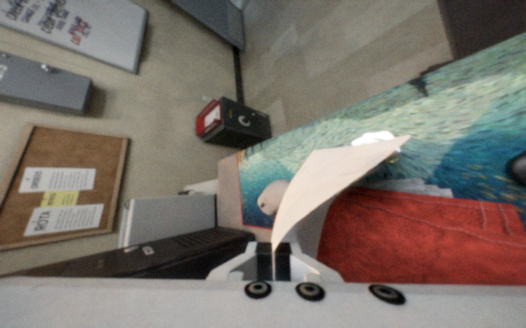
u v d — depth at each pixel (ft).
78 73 3.016
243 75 6.455
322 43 3.797
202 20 5.385
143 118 3.534
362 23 3.152
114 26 3.712
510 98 0.443
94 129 2.912
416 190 0.534
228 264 0.222
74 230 2.354
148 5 4.598
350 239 0.513
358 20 3.221
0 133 2.220
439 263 0.371
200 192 2.185
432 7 2.400
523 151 0.418
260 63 5.654
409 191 0.547
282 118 4.459
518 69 0.440
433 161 0.536
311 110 3.773
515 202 0.417
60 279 0.165
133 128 3.340
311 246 0.520
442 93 0.542
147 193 3.143
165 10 4.971
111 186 2.783
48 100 2.439
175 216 1.458
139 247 0.974
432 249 0.382
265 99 5.156
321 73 3.705
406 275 0.408
